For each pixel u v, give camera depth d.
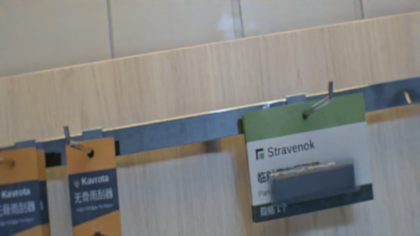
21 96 0.694
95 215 0.625
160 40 0.733
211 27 0.740
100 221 0.625
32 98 0.695
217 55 0.719
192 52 0.716
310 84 0.725
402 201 0.721
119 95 0.704
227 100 0.715
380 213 0.717
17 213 0.584
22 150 0.588
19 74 0.714
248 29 0.743
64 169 0.691
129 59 0.709
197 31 0.738
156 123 0.666
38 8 0.724
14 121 0.691
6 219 0.583
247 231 0.702
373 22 0.739
